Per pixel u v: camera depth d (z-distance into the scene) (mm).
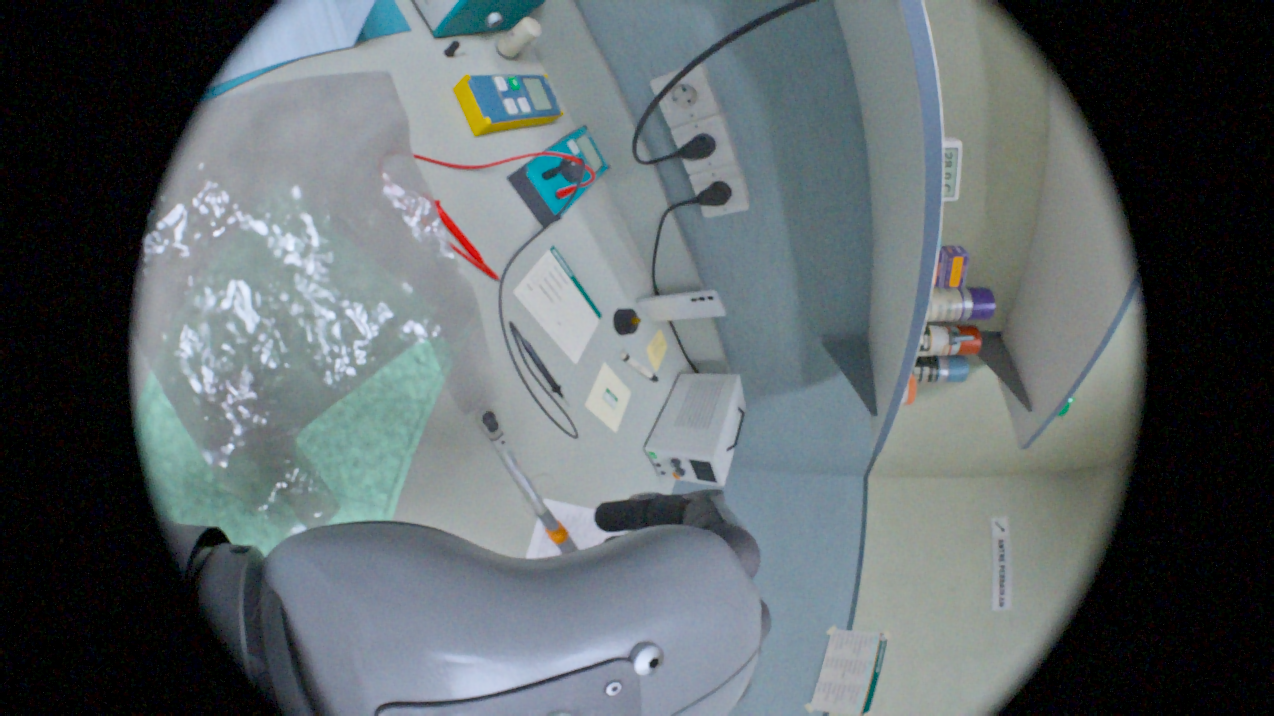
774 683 631
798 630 737
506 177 344
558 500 421
